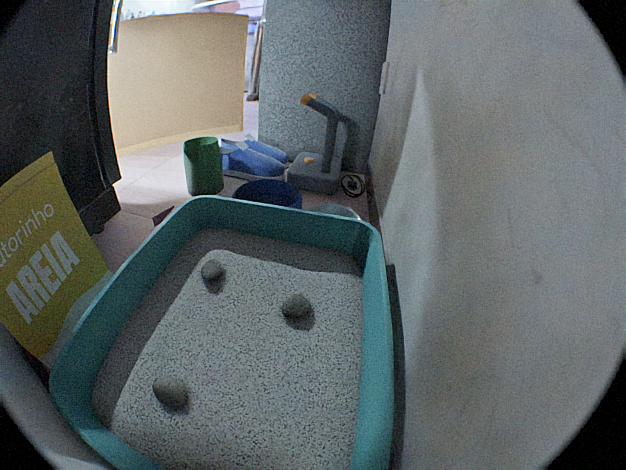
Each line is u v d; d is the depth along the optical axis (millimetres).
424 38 263
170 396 167
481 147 148
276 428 170
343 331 287
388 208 462
